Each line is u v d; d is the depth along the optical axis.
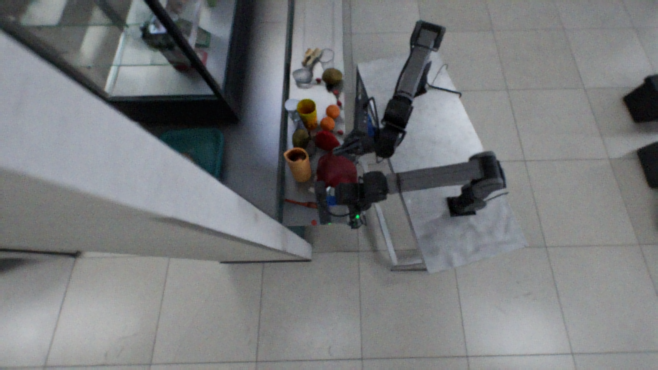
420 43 0.745
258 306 1.724
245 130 1.102
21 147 0.208
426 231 0.991
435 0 2.544
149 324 1.694
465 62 2.317
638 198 1.937
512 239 0.981
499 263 1.801
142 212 0.347
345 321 1.695
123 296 1.746
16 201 0.284
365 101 0.714
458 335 1.669
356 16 2.486
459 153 1.088
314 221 1.011
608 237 1.852
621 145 2.068
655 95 1.952
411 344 1.655
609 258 1.808
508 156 2.042
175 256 1.165
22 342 1.666
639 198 1.937
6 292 1.756
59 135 0.236
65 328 1.689
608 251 1.822
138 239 0.600
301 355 1.638
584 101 2.191
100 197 0.277
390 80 1.200
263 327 1.687
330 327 1.685
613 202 1.928
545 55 2.337
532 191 1.957
